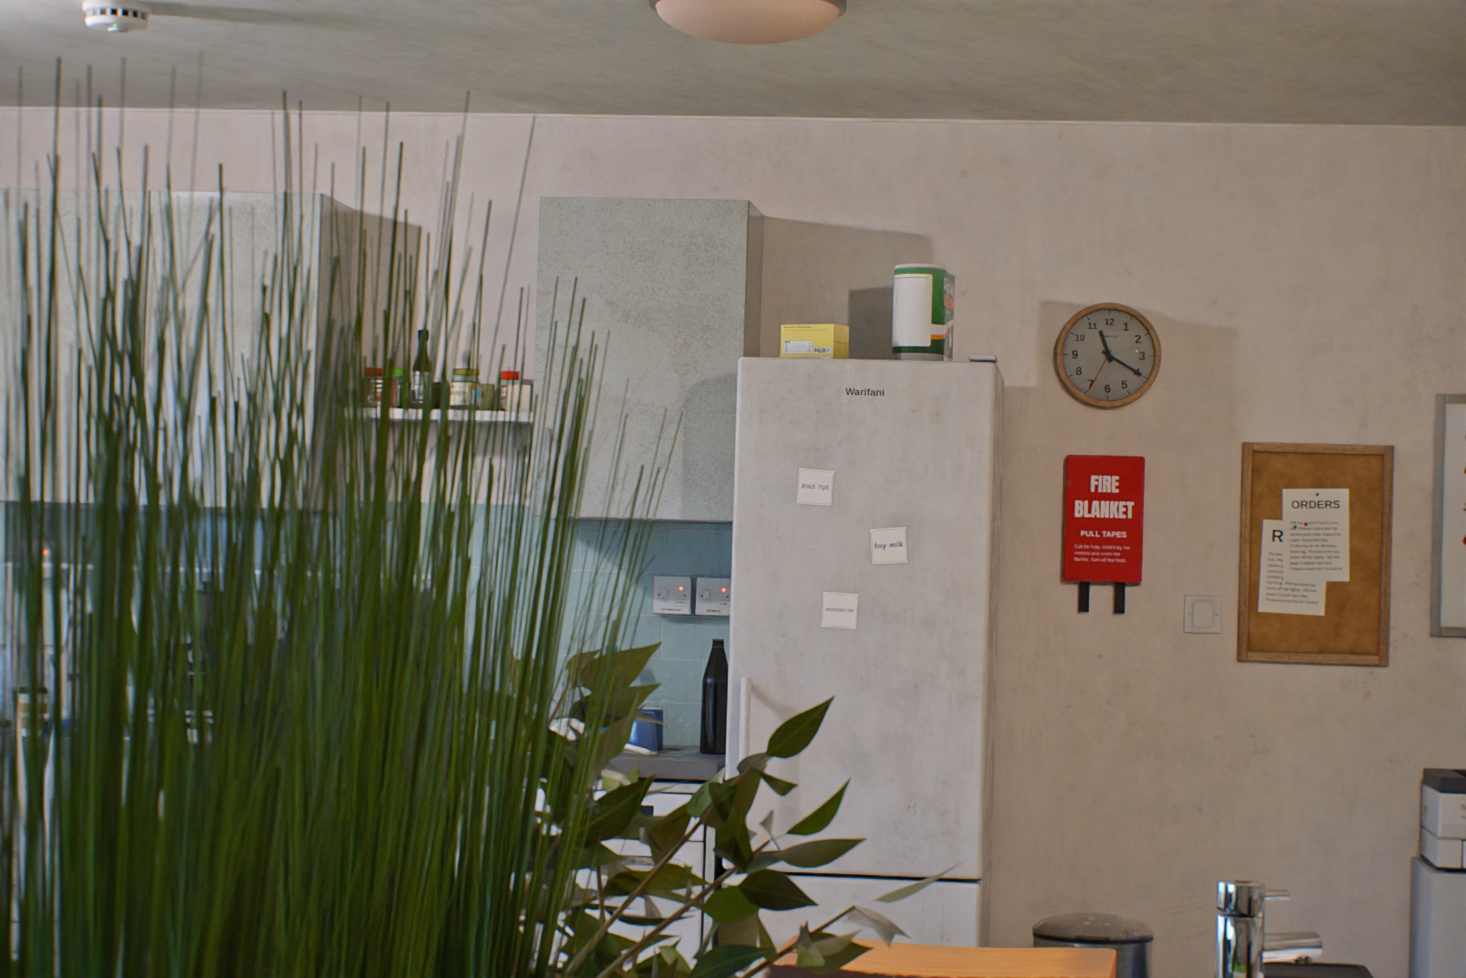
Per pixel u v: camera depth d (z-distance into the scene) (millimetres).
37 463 7407
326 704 1785
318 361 7366
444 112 7640
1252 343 7420
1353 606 7361
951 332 7232
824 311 7535
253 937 1333
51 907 1399
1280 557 7382
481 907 1940
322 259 7378
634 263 7263
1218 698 7404
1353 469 7371
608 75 7001
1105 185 7469
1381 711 7362
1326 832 7367
